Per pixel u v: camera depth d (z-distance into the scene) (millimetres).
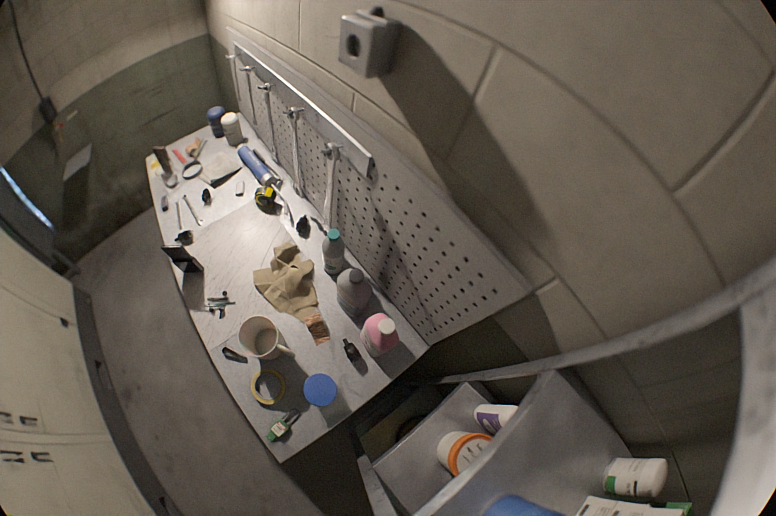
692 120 107
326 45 444
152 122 1267
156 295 1449
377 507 329
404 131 433
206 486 973
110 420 849
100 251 1459
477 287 467
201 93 1399
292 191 1001
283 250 830
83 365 872
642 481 190
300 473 1157
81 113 774
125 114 1058
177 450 1033
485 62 253
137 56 847
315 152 711
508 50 222
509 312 460
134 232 1612
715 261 131
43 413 367
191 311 716
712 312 128
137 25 692
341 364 740
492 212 380
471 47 253
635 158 178
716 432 120
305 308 798
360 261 878
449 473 546
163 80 1111
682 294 178
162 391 1181
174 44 977
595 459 294
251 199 952
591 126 202
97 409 793
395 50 335
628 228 218
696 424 163
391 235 621
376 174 535
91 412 728
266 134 1002
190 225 854
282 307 783
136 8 599
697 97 91
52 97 515
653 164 164
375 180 550
